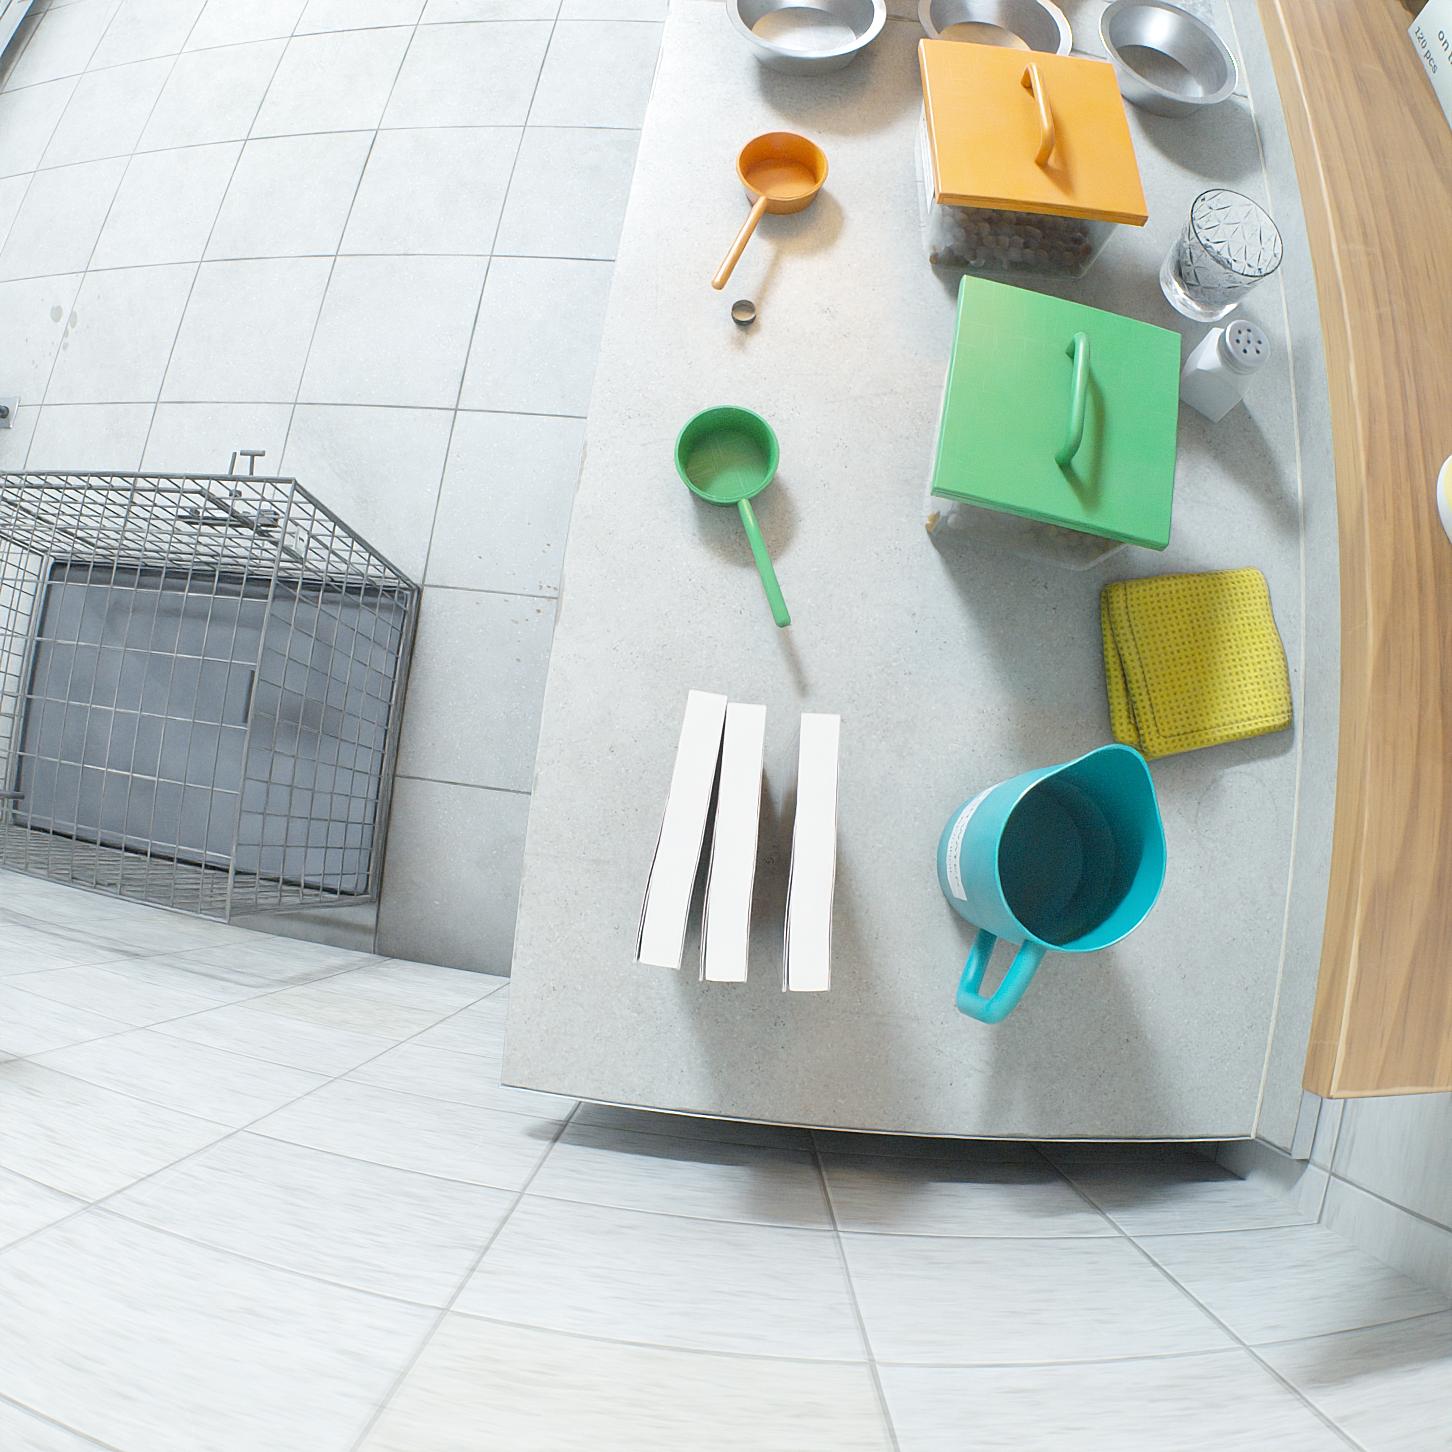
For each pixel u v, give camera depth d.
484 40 1.871
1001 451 0.666
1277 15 0.355
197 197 1.838
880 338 0.814
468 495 1.738
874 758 0.773
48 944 1.108
